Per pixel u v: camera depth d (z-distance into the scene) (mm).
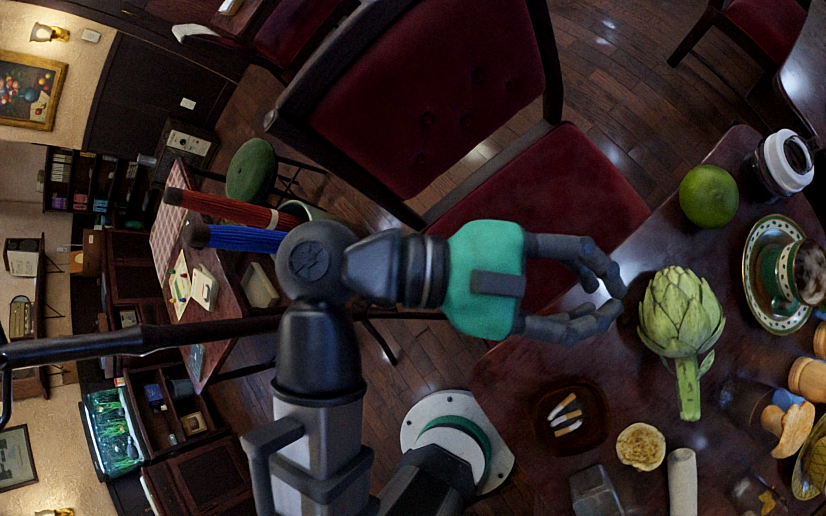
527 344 313
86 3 561
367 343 1213
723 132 325
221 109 1827
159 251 1245
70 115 1070
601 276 169
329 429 196
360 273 181
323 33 834
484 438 870
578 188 411
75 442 1345
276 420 201
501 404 337
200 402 2048
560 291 458
